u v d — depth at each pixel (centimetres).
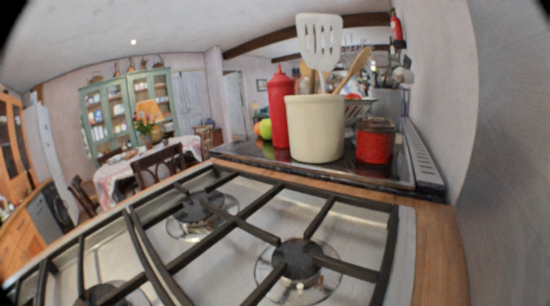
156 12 115.0
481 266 7.2
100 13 56.4
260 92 523.9
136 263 17.0
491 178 9.3
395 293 10.8
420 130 57.0
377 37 289.4
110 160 131.6
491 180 9.3
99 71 147.6
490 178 9.5
